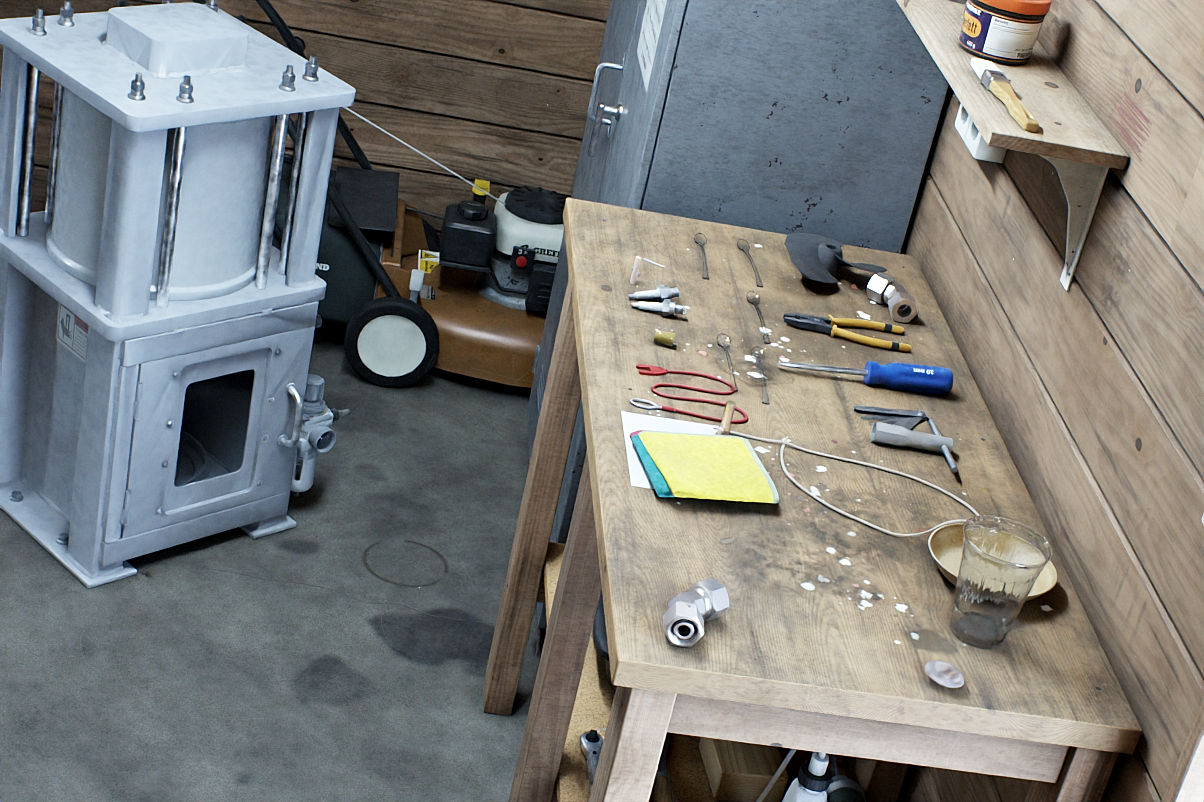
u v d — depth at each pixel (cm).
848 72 306.2
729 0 299.9
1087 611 228.3
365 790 312.5
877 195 315.9
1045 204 261.5
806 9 301.2
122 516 342.2
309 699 329.8
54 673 322.2
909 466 248.6
